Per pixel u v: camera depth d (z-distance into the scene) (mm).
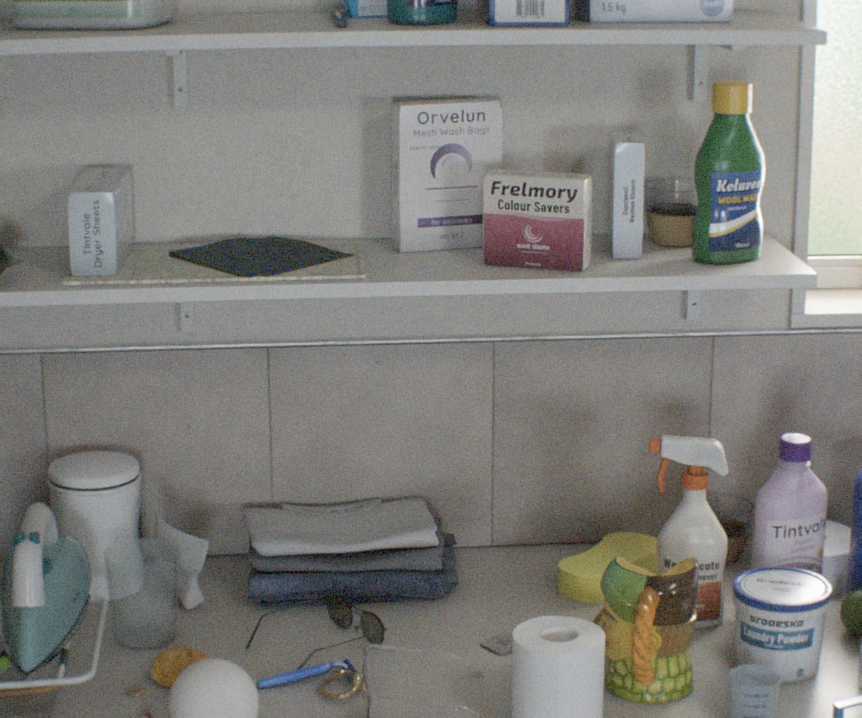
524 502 2580
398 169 2353
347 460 2539
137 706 2114
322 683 2159
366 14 2297
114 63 2374
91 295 2199
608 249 2401
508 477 2568
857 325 2552
